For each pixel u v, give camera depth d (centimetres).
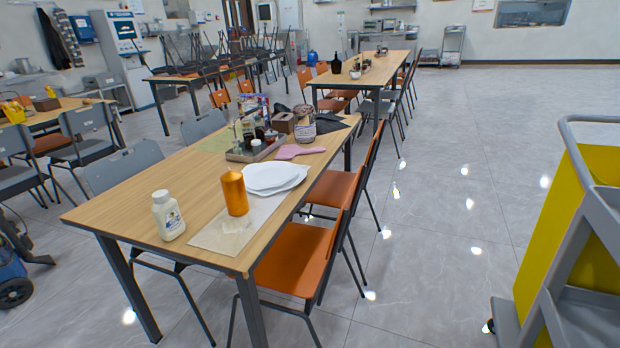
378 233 192.4
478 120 373.5
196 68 326.3
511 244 176.9
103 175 123.0
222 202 99.7
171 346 132.3
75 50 428.6
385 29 761.9
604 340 74.2
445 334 130.2
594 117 89.9
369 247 181.4
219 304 150.6
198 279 166.2
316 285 103.6
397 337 130.2
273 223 87.8
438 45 750.7
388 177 257.1
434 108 429.4
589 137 308.4
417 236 187.8
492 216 201.5
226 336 135.1
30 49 389.7
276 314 143.7
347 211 80.8
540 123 352.2
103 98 446.6
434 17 726.4
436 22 729.6
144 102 516.8
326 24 828.4
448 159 281.4
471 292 148.7
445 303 143.9
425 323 135.3
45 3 397.9
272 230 84.9
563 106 404.5
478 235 185.5
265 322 140.2
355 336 131.7
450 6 704.4
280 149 136.9
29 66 376.9
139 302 121.6
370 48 752.2
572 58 665.1
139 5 522.3
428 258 170.6
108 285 165.9
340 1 788.2
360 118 172.6
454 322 135.0
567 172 88.6
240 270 72.0
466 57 740.0
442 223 197.8
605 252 76.5
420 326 134.2
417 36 758.8
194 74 350.9
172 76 353.9
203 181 113.7
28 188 197.2
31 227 220.1
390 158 290.3
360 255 175.8
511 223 193.9
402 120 389.8
